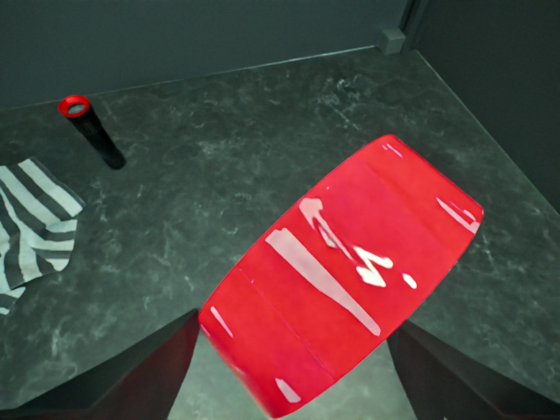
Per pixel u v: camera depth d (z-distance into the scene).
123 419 0.075
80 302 0.378
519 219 0.454
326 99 0.575
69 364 0.344
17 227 0.425
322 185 0.098
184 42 0.535
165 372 0.093
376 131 0.537
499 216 0.455
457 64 0.566
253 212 0.448
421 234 0.094
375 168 0.104
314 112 0.557
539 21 0.419
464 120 0.556
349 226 0.093
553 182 0.454
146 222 0.436
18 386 0.332
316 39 0.608
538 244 0.434
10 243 0.398
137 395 0.080
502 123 0.509
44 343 0.354
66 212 0.428
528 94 0.457
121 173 0.477
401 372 0.102
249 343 0.101
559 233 0.443
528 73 0.449
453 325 0.375
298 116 0.550
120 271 0.399
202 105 0.558
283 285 0.094
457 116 0.561
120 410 0.073
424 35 0.627
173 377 0.098
